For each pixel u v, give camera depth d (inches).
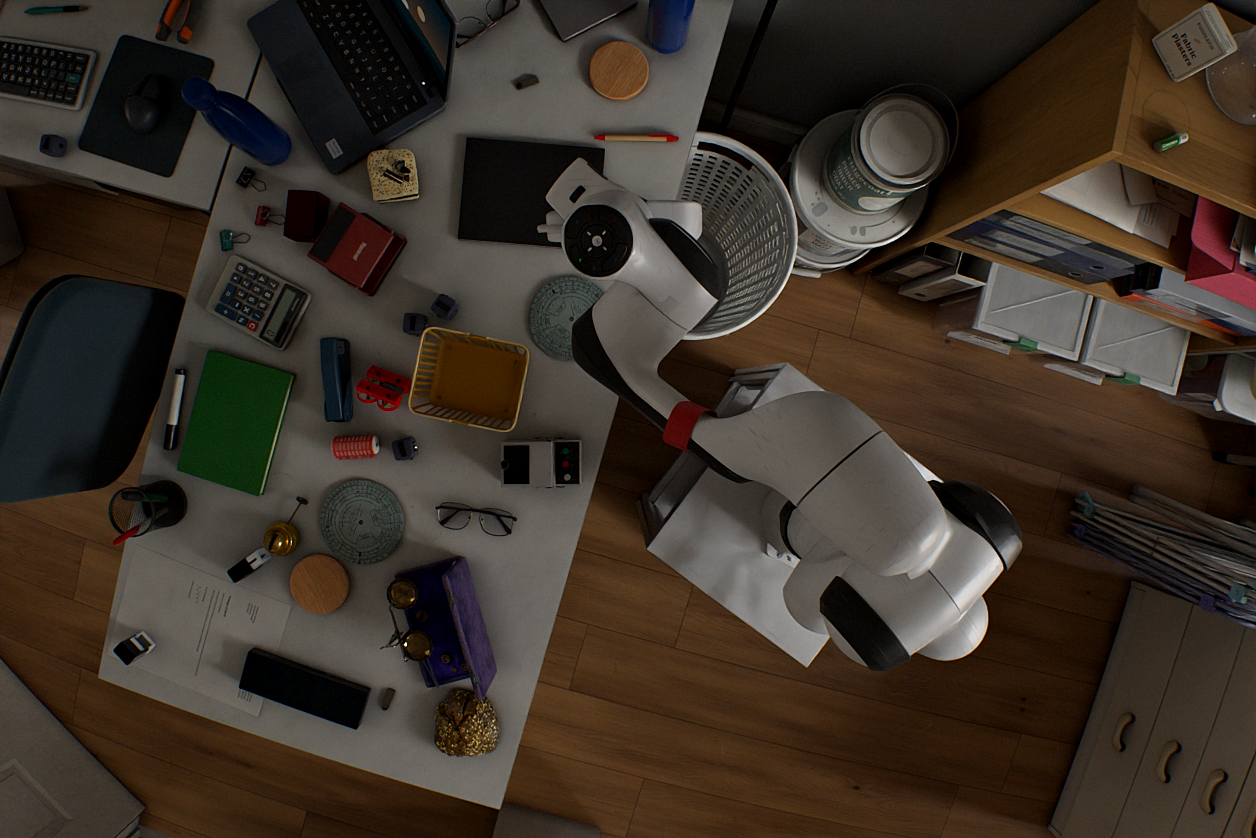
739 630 76.41
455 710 45.74
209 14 46.37
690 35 47.14
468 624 43.24
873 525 24.54
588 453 47.06
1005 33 46.48
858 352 76.62
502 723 46.98
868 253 72.22
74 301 40.13
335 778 75.44
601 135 46.68
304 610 46.66
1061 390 77.17
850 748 76.73
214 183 46.43
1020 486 77.08
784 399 26.97
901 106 50.85
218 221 46.45
